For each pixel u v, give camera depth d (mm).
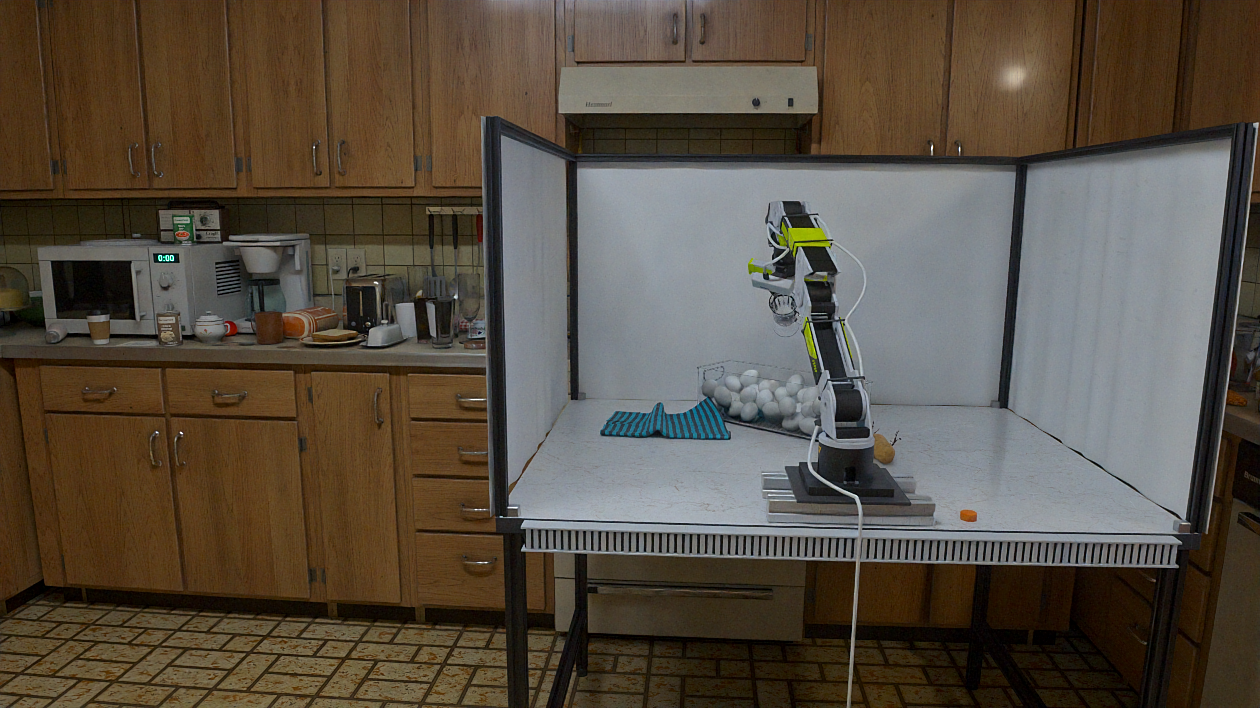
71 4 2635
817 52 2514
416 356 2432
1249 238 2600
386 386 2475
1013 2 2432
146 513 2610
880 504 1353
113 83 2671
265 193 2715
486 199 1325
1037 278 2027
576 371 2255
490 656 2497
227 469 2561
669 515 1417
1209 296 1335
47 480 2635
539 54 2559
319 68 2615
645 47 2533
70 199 3086
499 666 2442
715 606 2499
